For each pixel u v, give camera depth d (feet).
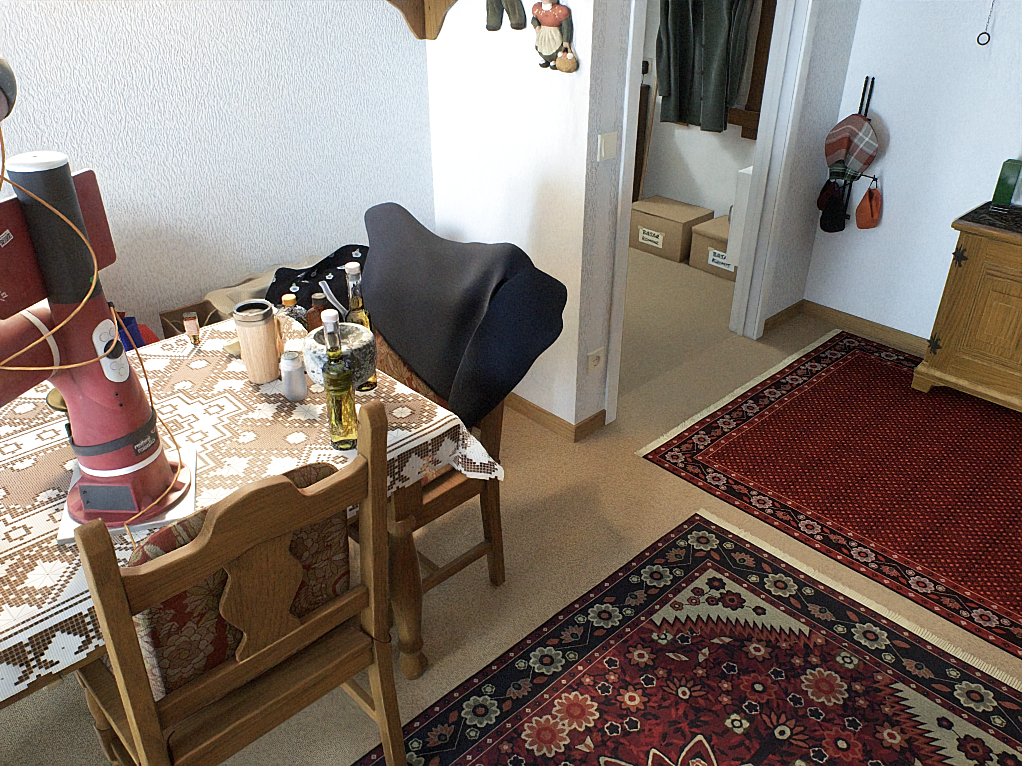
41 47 6.931
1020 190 10.365
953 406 10.693
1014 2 9.746
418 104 9.705
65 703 6.807
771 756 6.358
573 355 9.517
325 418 5.864
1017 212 10.145
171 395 6.137
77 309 4.120
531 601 7.762
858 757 6.355
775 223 11.445
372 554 5.016
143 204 7.956
